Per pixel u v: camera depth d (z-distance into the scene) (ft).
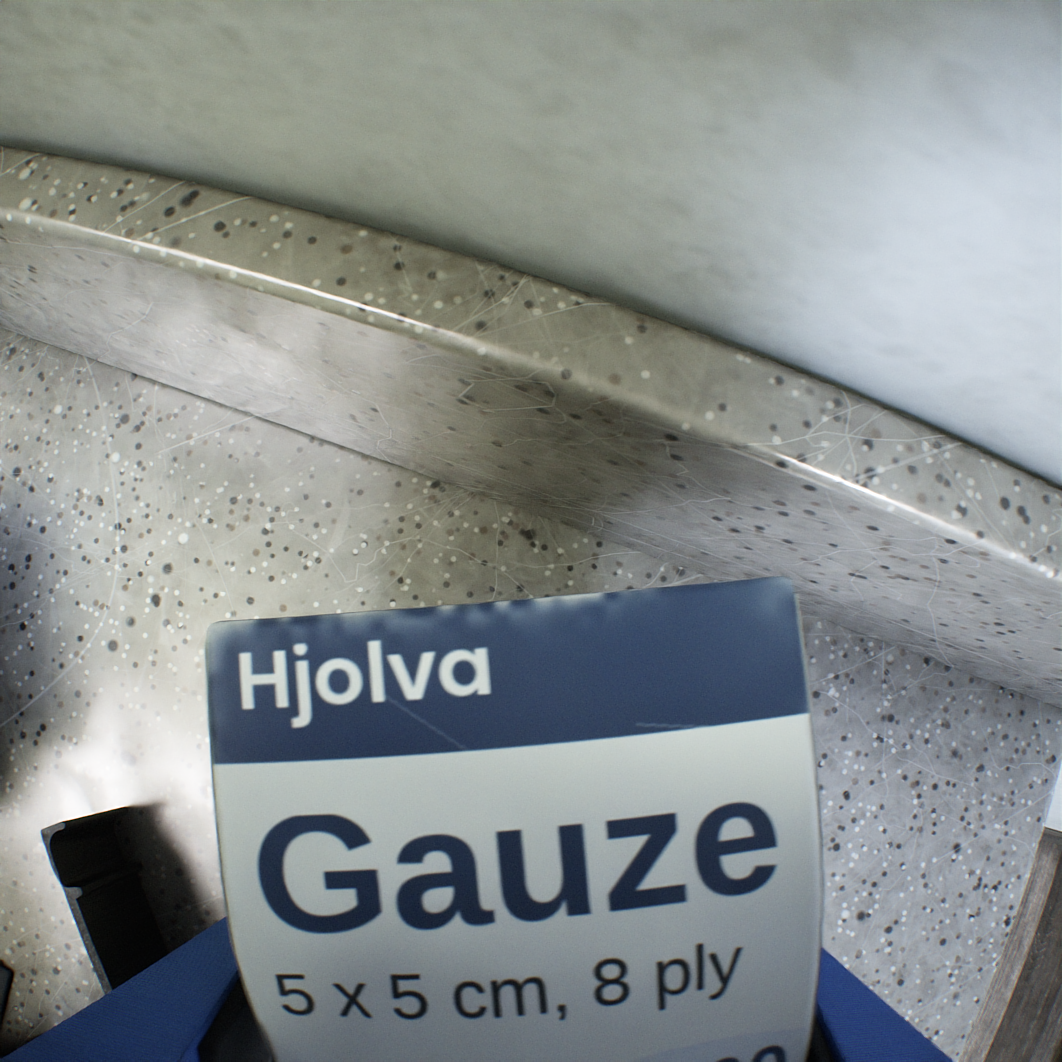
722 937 0.208
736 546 0.557
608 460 0.485
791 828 0.214
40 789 0.623
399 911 0.209
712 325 0.414
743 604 0.227
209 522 0.679
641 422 0.411
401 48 0.284
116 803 0.624
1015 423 0.374
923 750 0.650
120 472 0.687
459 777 0.217
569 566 0.679
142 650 0.654
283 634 0.222
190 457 0.692
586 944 0.208
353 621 0.223
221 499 0.684
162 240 0.413
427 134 0.337
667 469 0.463
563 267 0.413
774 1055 0.202
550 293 0.409
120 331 0.579
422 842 0.213
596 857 0.214
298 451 0.695
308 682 0.220
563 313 0.407
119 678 0.648
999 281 0.282
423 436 0.575
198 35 0.303
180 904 0.607
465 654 0.223
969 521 0.389
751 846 0.213
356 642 0.222
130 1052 0.177
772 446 0.395
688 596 0.227
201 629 0.659
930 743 0.651
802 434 0.396
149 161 0.431
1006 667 0.589
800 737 0.219
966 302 0.305
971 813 0.637
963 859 0.628
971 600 0.472
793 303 0.365
